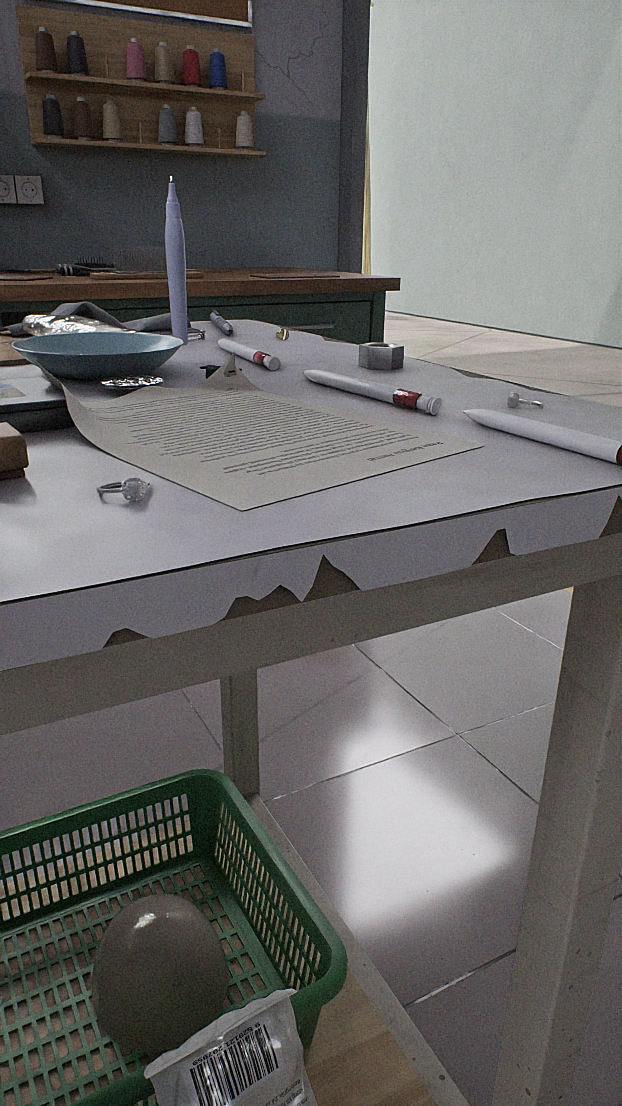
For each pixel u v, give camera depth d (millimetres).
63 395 399
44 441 374
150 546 251
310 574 257
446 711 1557
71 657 260
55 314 714
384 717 1536
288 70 2497
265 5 2397
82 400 464
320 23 2493
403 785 1347
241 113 2419
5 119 2182
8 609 213
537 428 378
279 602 258
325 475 324
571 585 372
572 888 471
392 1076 707
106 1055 719
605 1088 873
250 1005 622
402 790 1335
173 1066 575
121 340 596
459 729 1501
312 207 2696
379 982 815
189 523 271
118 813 888
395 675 1682
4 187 2207
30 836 843
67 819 860
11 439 310
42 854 853
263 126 2522
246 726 1036
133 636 237
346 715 1541
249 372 562
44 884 861
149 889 904
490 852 1203
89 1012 758
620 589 396
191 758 1410
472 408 455
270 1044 609
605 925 502
